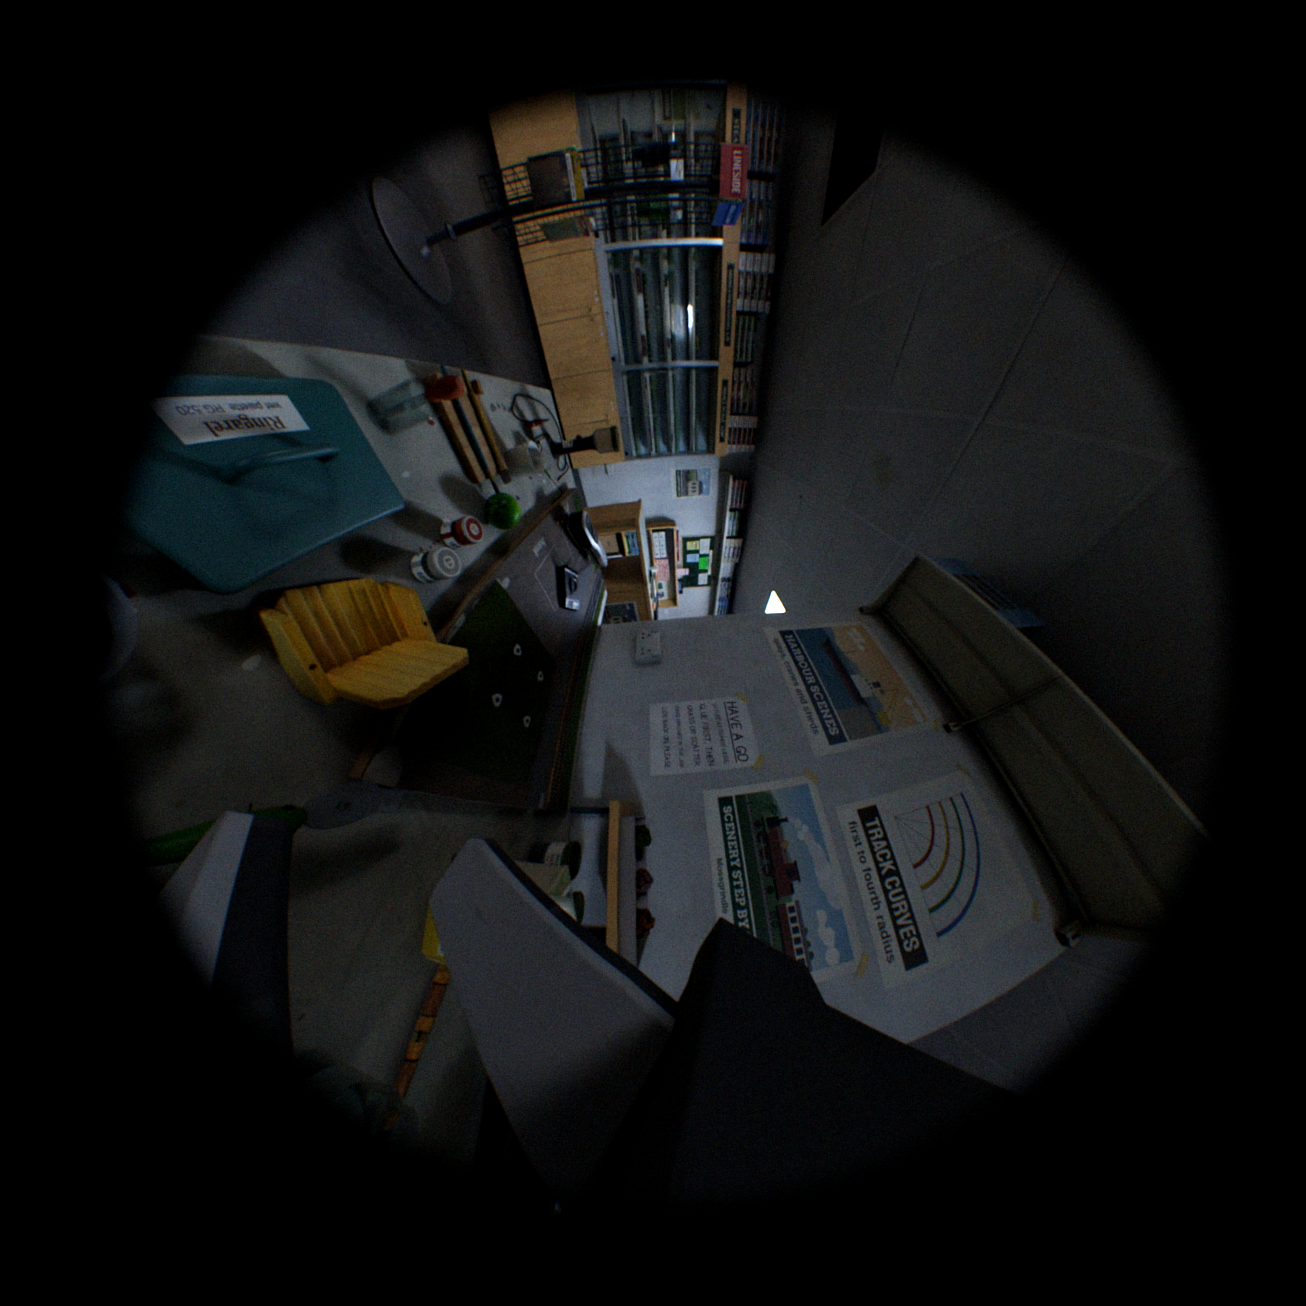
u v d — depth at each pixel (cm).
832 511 144.1
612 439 47.3
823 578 168.5
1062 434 29.0
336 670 11.1
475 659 22.5
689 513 322.2
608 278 106.3
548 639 44.2
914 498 83.4
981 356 39.1
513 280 92.7
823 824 43.8
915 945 25.6
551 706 42.9
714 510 319.5
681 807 49.6
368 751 12.6
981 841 33.9
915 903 30.2
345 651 12.0
